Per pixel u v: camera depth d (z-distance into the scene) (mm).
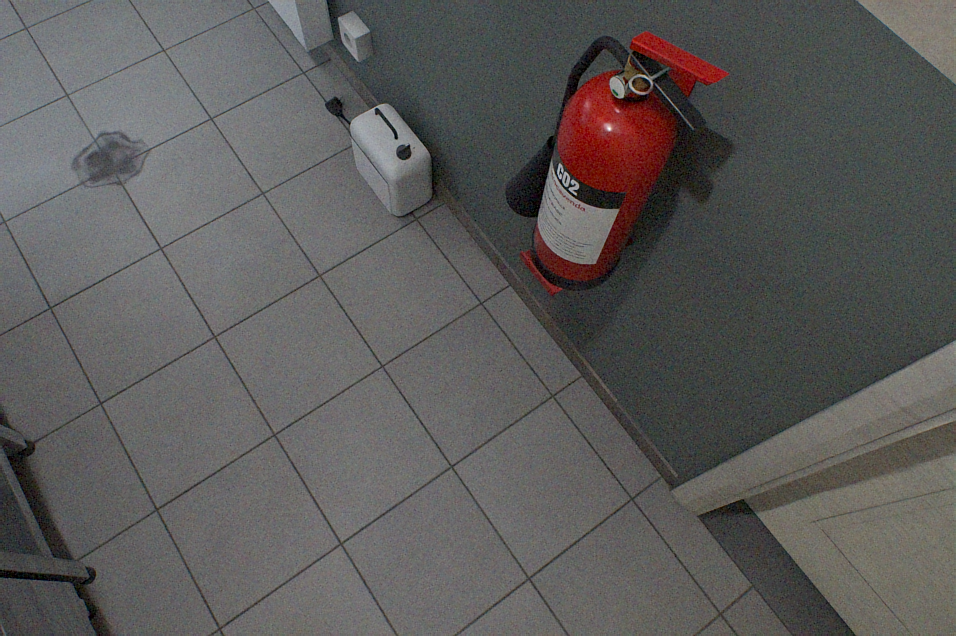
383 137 1742
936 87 618
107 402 1690
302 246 1868
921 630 1308
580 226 980
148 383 1711
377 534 1593
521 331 1795
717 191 944
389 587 1551
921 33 603
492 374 1749
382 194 1843
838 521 1340
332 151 1987
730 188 919
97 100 2028
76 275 1815
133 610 1517
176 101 2036
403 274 1846
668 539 1610
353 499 1621
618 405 1656
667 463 1607
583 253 1044
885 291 792
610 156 837
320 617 1523
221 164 1958
